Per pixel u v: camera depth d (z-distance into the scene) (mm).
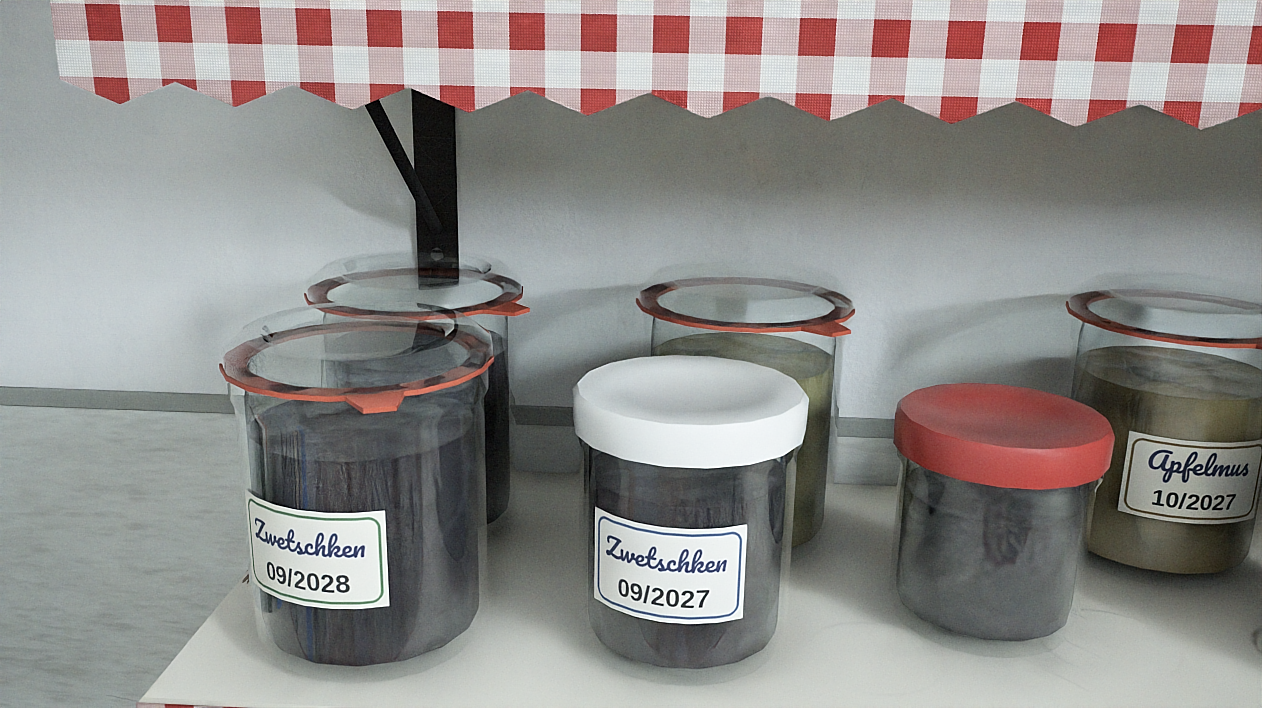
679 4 379
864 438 692
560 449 706
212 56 393
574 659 504
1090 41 375
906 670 500
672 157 653
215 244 683
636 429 449
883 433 689
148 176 674
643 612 473
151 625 759
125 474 728
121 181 676
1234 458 552
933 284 665
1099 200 645
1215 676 501
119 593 753
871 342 677
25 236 689
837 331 540
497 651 509
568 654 508
